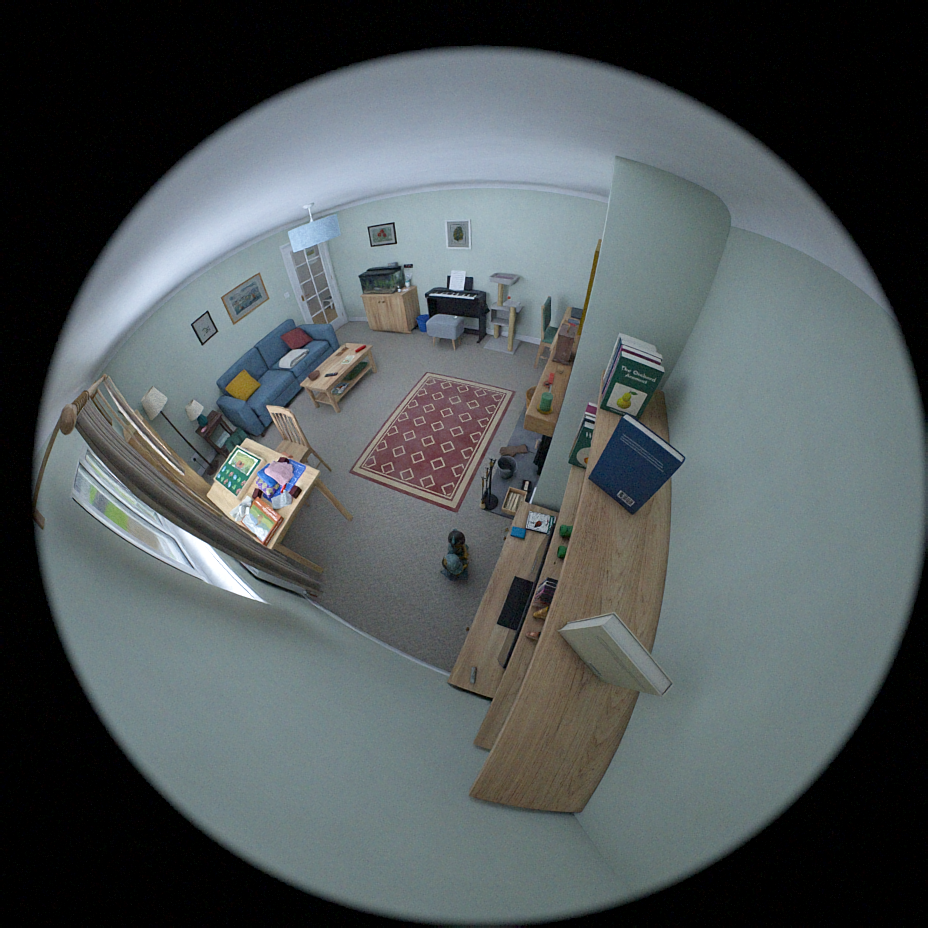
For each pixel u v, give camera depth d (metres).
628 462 0.531
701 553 0.427
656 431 0.756
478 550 2.228
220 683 0.285
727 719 0.165
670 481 0.663
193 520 0.482
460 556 2.053
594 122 0.116
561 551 0.875
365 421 2.970
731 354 0.418
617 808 0.195
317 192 0.668
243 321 2.437
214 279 1.621
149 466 0.412
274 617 0.962
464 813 0.249
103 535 0.215
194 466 2.477
